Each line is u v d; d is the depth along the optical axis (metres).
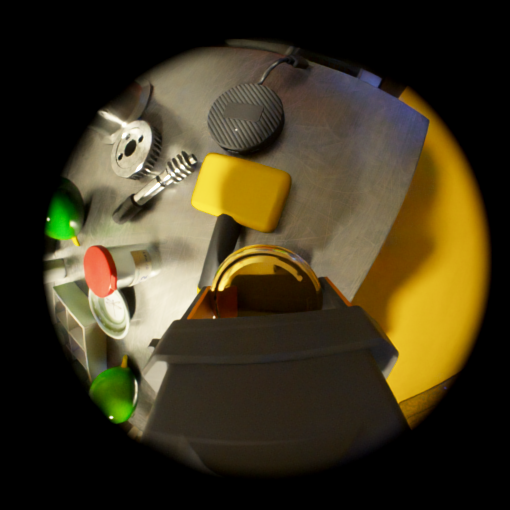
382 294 1.033
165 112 0.183
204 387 0.053
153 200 0.203
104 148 0.205
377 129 0.153
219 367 0.060
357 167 0.163
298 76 0.155
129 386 0.223
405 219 0.946
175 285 0.214
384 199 0.164
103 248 0.139
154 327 0.231
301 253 0.185
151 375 0.066
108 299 0.229
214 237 0.171
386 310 1.042
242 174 0.157
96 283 0.142
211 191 0.163
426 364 1.041
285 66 0.154
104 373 0.215
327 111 0.158
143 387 0.263
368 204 0.167
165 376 0.056
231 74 0.164
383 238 0.170
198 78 0.170
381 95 0.144
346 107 0.154
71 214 0.178
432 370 1.038
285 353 0.062
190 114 0.180
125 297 0.233
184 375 0.057
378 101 0.146
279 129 0.159
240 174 0.157
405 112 0.142
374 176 0.162
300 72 0.153
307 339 0.067
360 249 0.175
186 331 0.074
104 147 0.205
